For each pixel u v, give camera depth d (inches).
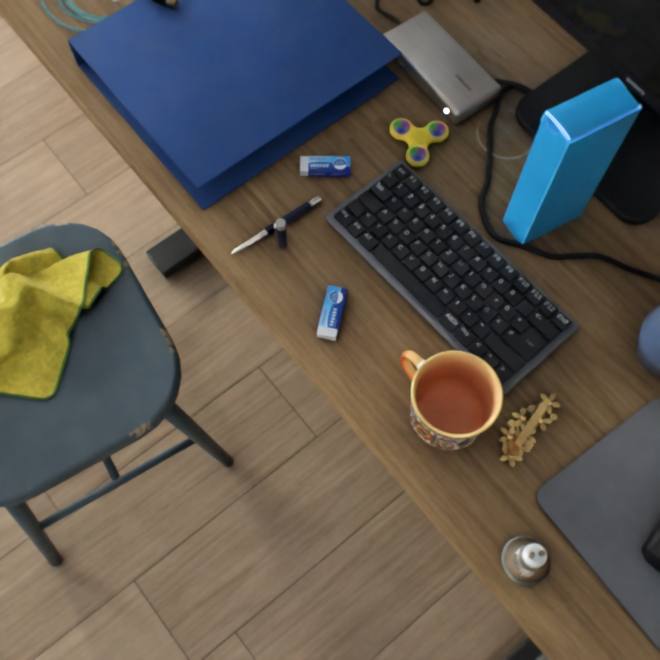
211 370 67.55
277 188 40.37
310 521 62.80
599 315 37.70
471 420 35.51
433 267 37.86
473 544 33.76
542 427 35.48
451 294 37.33
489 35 44.03
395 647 59.32
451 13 44.62
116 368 48.86
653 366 35.47
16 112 77.57
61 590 60.89
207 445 58.89
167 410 48.19
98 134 76.58
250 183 40.48
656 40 34.51
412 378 35.43
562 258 38.66
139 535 62.42
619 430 35.44
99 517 62.95
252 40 41.43
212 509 63.17
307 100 39.99
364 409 36.00
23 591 60.87
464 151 41.18
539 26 44.26
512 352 36.23
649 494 34.38
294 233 39.39
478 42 43.85
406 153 40.63
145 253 71.74
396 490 63.70
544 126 32.35
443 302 37.23
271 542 62.20
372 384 36.44
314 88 40.27
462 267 37.86
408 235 38.51
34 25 44.36
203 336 68.71
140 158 41.06
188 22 41.89
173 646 59.38
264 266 38.71
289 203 40.03
